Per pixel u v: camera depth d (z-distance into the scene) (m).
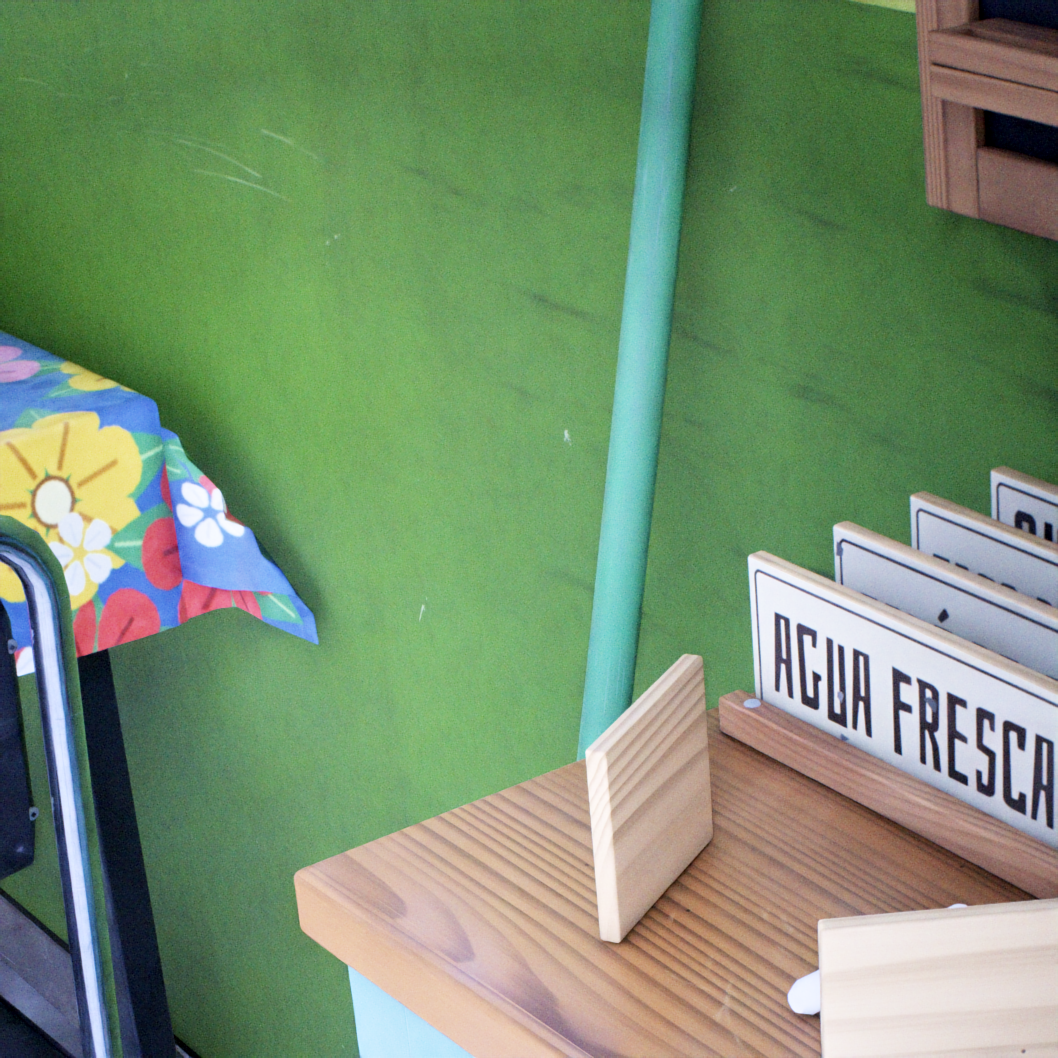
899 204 1.182
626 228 1.366
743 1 1.217
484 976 0.965
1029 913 0.817
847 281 1.234
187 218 1.773
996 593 1.018
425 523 1.653
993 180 1.076
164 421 1.914
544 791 1.079
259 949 2.104
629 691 1.294
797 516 1.335
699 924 0.980
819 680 1.060
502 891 1.015
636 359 1.226
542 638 1.585
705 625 1.438
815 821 1.036
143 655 2.094
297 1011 2.084
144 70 1.748
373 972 1.015
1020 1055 0.842
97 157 1.854
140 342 1.901
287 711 1.912
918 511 1.108
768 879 1.002
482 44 1.411
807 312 1.268
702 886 1.003
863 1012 0.835
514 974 0.964
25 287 2.039
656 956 0.964
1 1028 1.643
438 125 1.477
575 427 1.475
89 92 1.828
